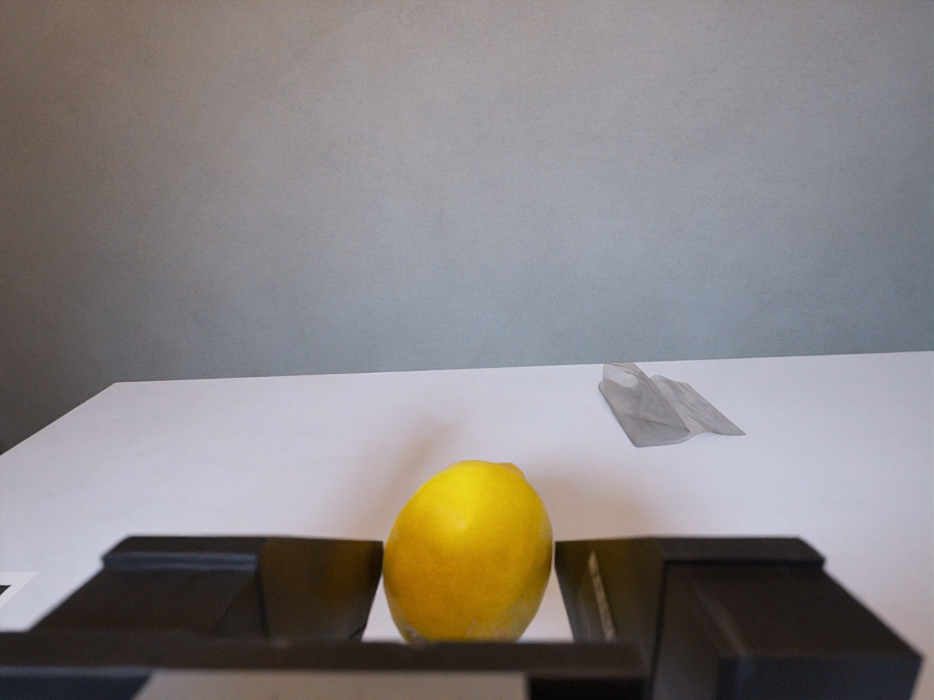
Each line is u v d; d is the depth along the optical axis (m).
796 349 0.801
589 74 0.606
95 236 0.754
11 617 0.285
